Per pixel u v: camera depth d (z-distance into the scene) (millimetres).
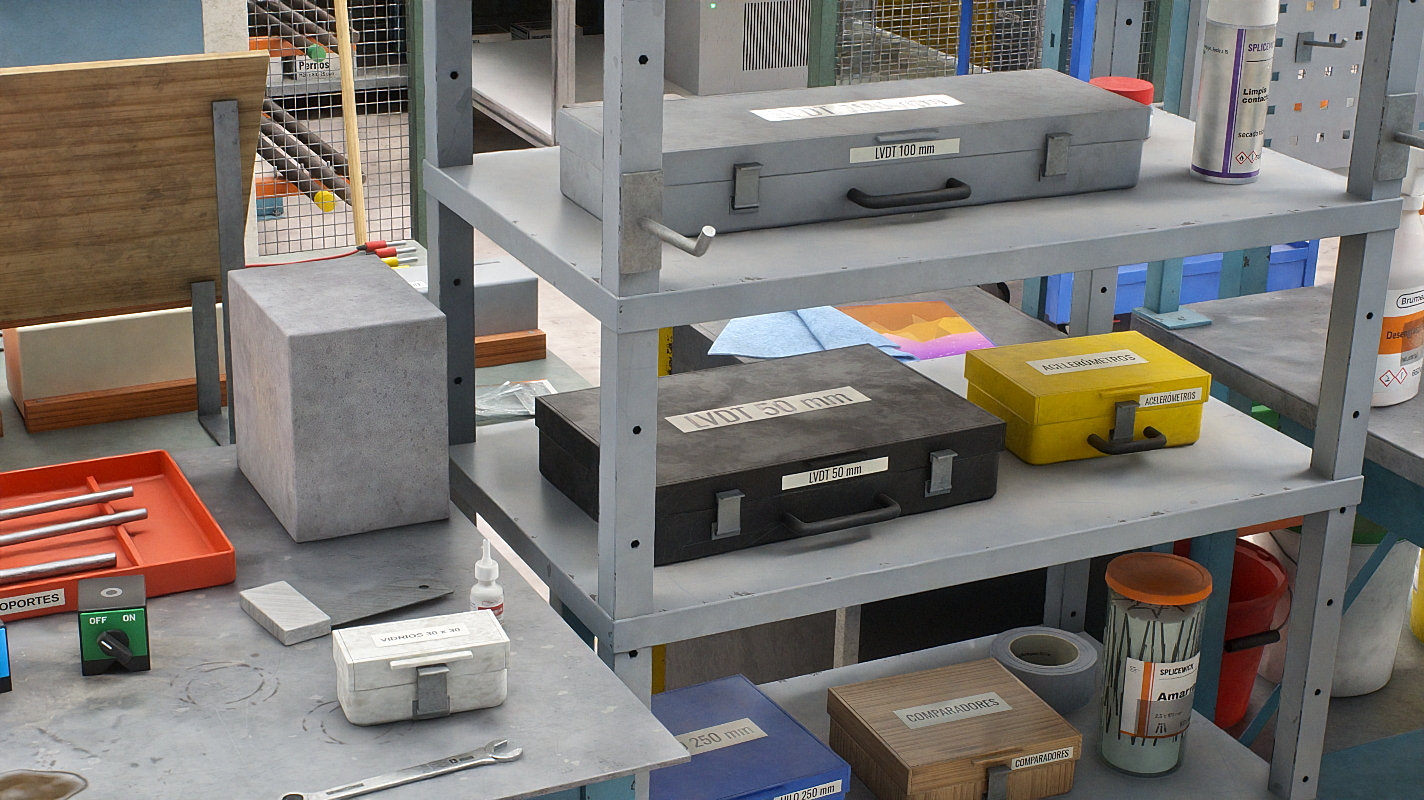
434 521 1979
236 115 2129
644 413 1798
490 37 6981
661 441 2015
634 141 1713
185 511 1973
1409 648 3437
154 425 2331
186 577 1828
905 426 2066
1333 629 2244
